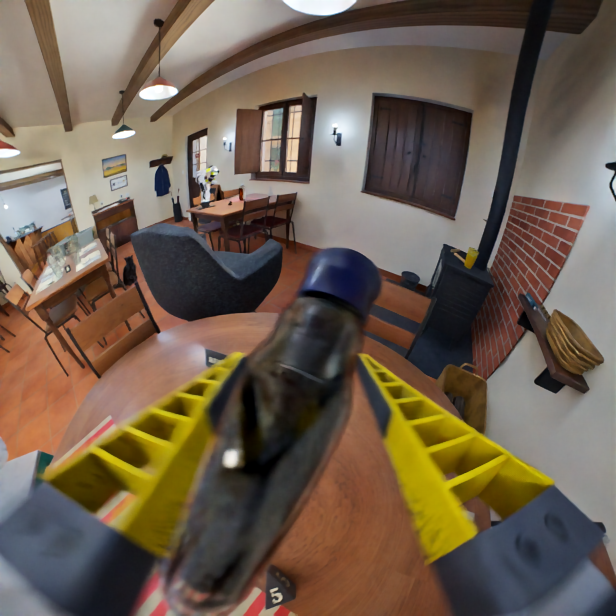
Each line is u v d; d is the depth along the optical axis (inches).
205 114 97.88
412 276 88.66
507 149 28.08
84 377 37.16
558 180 20.59
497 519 12.14
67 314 33.96
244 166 101.91
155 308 68.81
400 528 8.27
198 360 20.15
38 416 20.56
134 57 26.57
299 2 11.68
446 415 2.10
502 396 32.37
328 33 31.22
